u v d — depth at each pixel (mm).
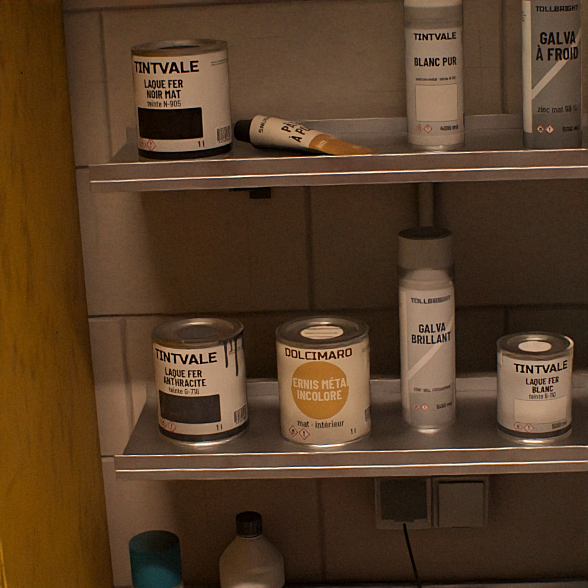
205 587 1964
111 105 1790
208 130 1594
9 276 1483
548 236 1806
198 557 1968
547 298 1830
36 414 1581
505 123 1731
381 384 1839
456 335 1852
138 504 1949
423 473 1617
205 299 1857
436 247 1653
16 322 1507
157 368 1696
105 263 1851
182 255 1842
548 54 1534
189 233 1833
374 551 1949
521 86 1753
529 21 1538
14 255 1505
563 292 1827
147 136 1602
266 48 1757
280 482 1927
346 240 1823
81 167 1818
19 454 1503
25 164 1560
